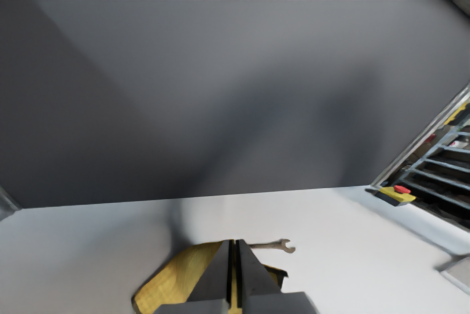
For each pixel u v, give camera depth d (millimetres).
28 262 184
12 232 216
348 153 426
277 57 225
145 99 210
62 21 151
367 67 278
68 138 213
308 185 469
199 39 188
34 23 147
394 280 231
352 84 291
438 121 430
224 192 377
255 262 54
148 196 317
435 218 425
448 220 1277
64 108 192
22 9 140
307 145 359
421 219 409
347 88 293
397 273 243
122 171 266
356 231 325
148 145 251
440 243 327
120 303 161
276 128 303
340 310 183
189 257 146
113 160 250
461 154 1369
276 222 315
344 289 207
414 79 328
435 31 272
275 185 420
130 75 190
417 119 420
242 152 316
